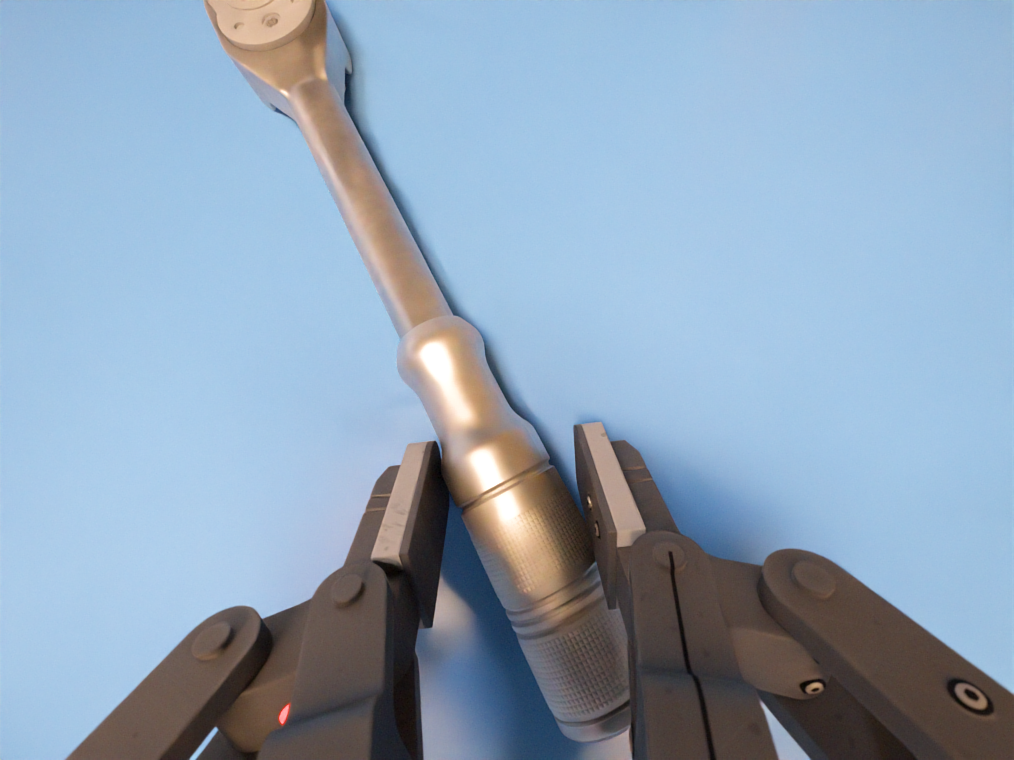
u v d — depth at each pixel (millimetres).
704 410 118
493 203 138
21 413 132
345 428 124
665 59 146
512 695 106
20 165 155
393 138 146
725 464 115
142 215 146
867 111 136
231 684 57
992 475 110
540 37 152
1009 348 117
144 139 154
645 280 128
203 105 155
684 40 148
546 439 120
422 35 156
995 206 126
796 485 112
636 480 88
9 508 126
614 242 132
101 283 141
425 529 86
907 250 125
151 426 128
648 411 119
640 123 141
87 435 129
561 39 151
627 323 126
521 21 154
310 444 124
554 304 129
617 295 128
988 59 138
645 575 62
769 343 122
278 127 151
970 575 105
